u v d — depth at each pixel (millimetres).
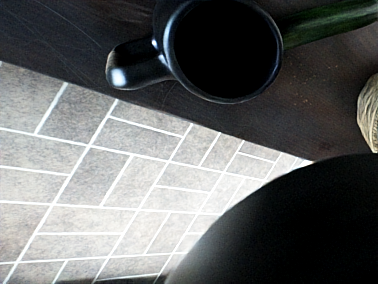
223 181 1332
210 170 1256
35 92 771
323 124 412
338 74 386
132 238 1154
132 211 1103
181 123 1076
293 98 352
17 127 778
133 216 1115
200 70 236
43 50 189
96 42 205
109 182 999
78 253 1038
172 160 1118
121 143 969
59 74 199
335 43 357
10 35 176
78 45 199
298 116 371
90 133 897
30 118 788
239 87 212
